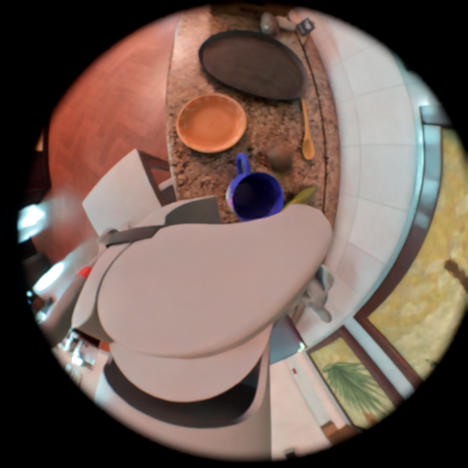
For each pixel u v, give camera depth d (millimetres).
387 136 128
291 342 261
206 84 140
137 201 259
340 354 349
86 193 523
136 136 592
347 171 327
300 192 342
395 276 175
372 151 201
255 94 169
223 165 252
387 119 97
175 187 240
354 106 166
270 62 123
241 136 210
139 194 254
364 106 135
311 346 689
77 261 633
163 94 479
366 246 313
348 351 303
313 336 673
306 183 335
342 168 344
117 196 224
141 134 606
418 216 104
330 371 375
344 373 259
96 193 181
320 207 392
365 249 318
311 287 292
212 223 102
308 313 750
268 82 164
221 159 244
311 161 308
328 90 191
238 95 176
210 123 191
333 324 479
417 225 109
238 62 114
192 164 229
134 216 271
